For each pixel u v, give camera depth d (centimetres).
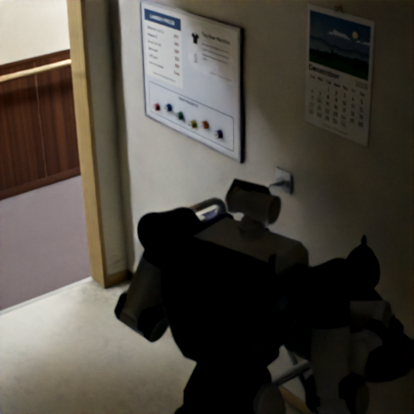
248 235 188.0
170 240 193.4
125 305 207.4
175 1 324.1
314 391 180.3
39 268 446.4
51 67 500.2
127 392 352.7
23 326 397.7
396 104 245.9
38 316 405.3
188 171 354.9
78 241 472.3
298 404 338.5
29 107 509.7
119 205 414.3
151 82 355.3
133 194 402.6
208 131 331.1
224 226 194.9
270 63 288.6
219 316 176.2
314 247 300.0
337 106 267.1
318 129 278.7
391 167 255.9
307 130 283.6
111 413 340.4
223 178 334.8
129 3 352.8
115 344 384.0
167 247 194.3
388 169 257.2
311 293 171.0
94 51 371.8
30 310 410.1
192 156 348.7
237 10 294.2
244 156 318.4
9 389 354.6
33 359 374.1
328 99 269.5
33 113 513.1
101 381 359.6
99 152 394.7
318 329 176.4
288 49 278.5
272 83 291.1
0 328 396.3
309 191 292.8
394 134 250.5
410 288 264.8
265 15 282.6
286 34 276.9
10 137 509.3
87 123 385.6
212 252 183.1
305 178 292.4
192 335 187.4
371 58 247.9
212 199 297.4
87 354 377.3
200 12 312.9
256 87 299.3
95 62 374.4
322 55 265.3
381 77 247.5
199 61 321.3
